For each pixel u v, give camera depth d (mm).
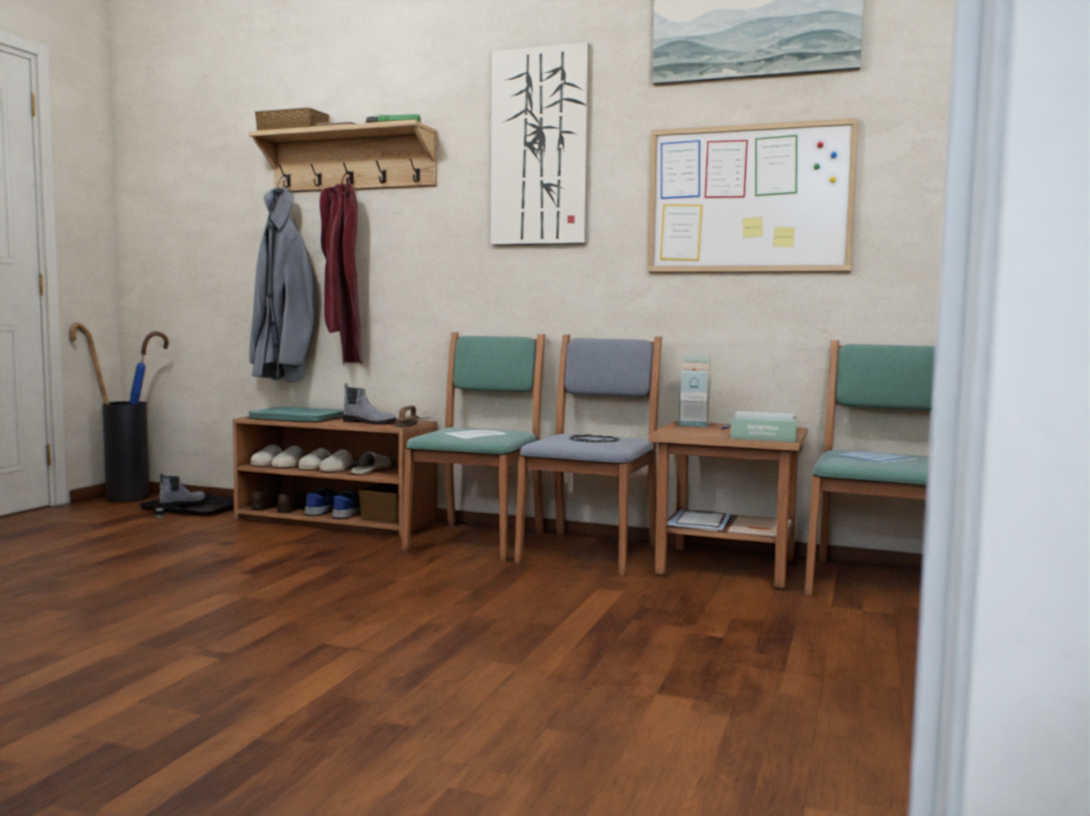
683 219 3584
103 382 4439
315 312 4223
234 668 2383
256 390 4378
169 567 3308
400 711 2139
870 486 2986
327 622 2744
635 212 3662
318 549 3584
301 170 4158
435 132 3915
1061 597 425
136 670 2362
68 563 3343
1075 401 416
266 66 4191
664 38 3532
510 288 3878
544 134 3734
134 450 4416
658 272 3653
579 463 3324
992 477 430
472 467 4019
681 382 3434
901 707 2196
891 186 3327
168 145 4422
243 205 4305
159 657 2452
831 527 3513
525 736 2020
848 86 3346
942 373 510
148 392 4606
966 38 490
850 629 2741
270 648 2527
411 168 3967
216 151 4329
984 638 438
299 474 3941
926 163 3280
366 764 1887
